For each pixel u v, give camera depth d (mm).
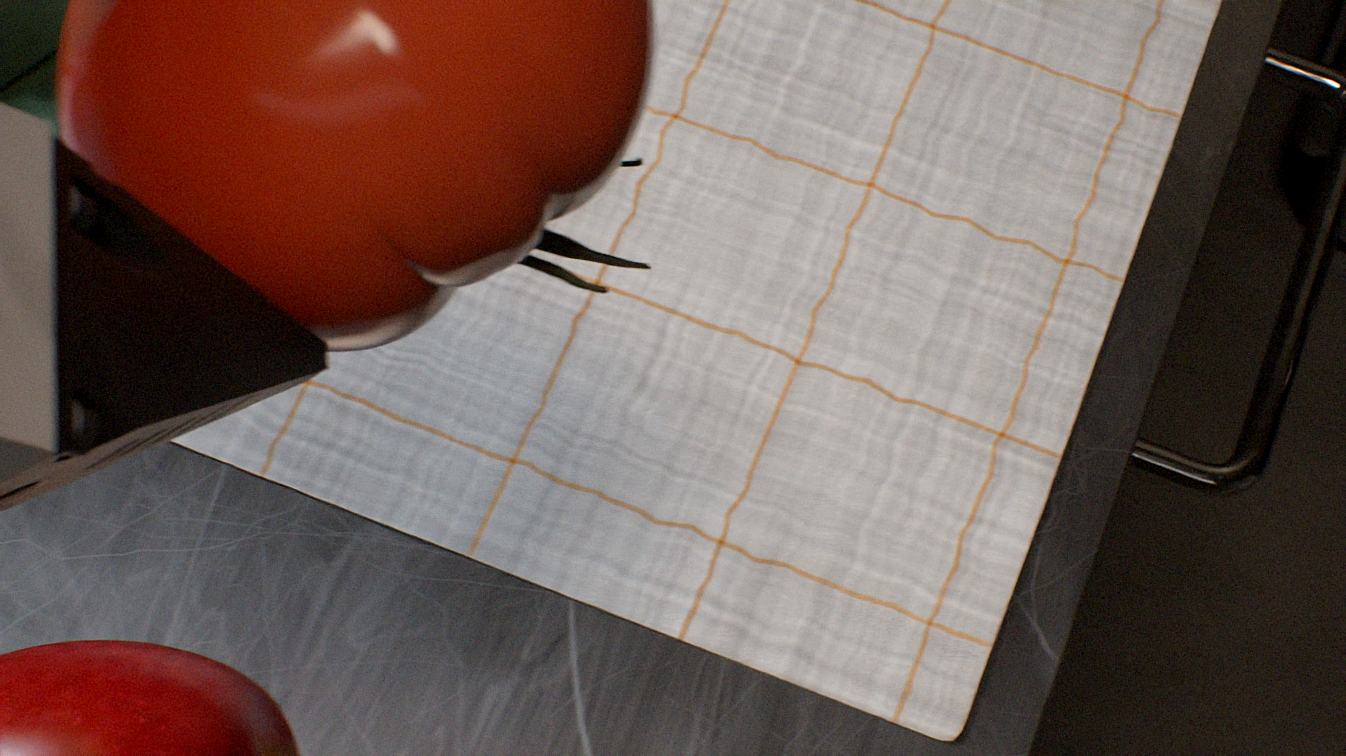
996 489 602
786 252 625
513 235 362
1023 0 662
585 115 361
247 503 587
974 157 641
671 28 650
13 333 286
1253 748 1539
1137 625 1567
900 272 625
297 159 343
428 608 579
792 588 587
